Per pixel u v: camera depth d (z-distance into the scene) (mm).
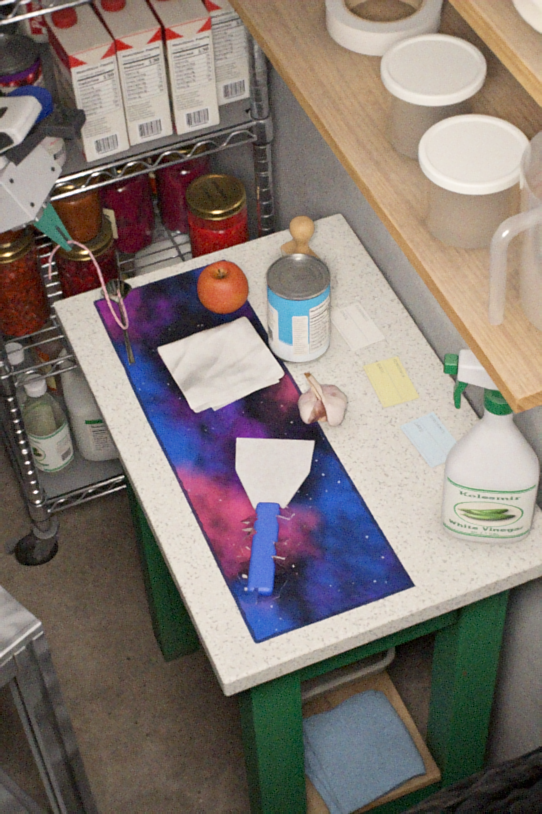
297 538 1598
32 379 2175
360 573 1565
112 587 2481
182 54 1879
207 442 1691
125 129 1932
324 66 1386
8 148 1646
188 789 2236
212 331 1789
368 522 1608
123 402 1737
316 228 1918
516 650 1924
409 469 1654
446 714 1868
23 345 2617
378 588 1552
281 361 1767
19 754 2286
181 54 1879
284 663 1505
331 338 1789
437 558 1574
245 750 1803
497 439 1463
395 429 1692
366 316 1809
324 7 1448
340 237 1905
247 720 1702
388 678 2075
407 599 1542
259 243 1904
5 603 1513
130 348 1781
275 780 1783
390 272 1912
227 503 1633
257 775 1774
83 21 1855
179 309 1831
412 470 1653
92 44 1822
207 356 1771
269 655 1506
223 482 1652
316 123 1351
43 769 1723
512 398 1119
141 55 1863
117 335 1807
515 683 1971
